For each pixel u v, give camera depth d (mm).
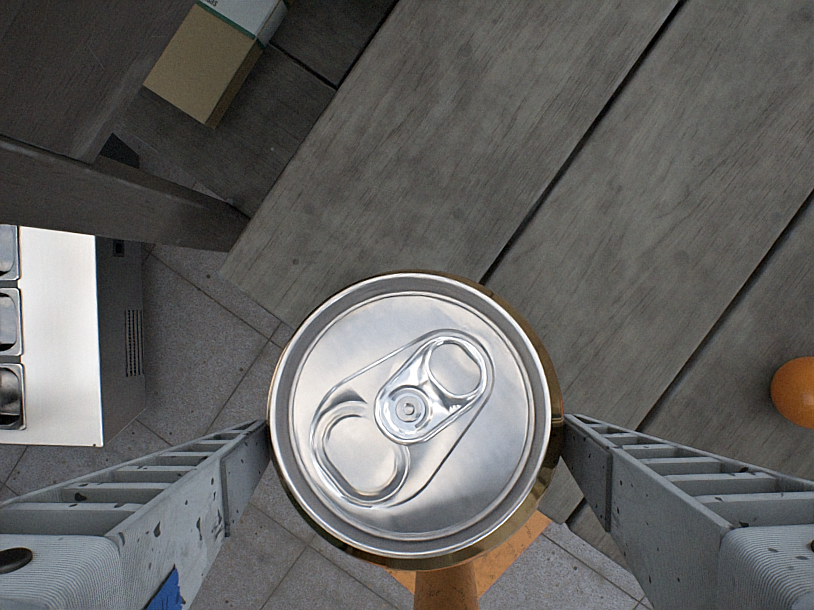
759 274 474
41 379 1285
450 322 112
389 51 483
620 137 474
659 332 479
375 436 108
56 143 365
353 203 492
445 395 108
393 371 111
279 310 501
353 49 730
